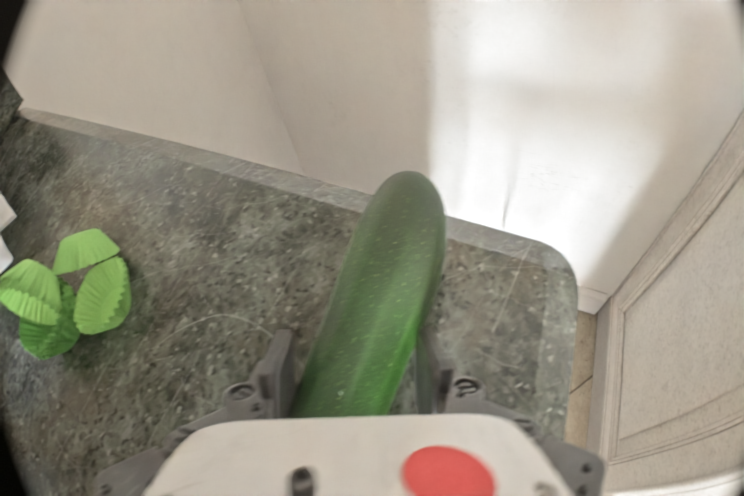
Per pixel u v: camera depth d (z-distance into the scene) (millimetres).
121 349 218
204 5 656
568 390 186
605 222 808
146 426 195
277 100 930
